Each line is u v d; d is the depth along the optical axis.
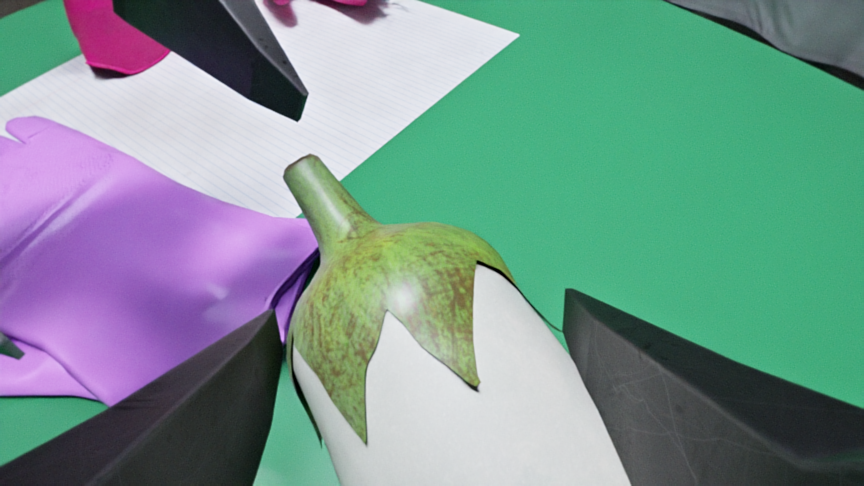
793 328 0.268
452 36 0.473
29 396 0.236
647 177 0.347
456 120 0.387
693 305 0.278
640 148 0.368
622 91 0.417
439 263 0.086
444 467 0.073
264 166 0.350
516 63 0.443
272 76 0.114
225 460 0.071
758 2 0.485
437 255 0.087
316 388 0.086
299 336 0.088
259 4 0.519
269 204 0.326
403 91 0.411
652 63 0.449
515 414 0.077
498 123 0.385
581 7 0.521
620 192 0.337
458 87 0.416
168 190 0.301
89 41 0.396
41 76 0.433
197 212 0.293
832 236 0.313
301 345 0.087
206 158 0.356
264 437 0.084
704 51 0.467
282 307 0.264
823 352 0.257
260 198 0.330
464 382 0.078
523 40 0.470
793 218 0.323
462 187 0.338
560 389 0.083
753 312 0.275
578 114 0.394
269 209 0.323
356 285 0.084
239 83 0.123
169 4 0.122
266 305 0.254
